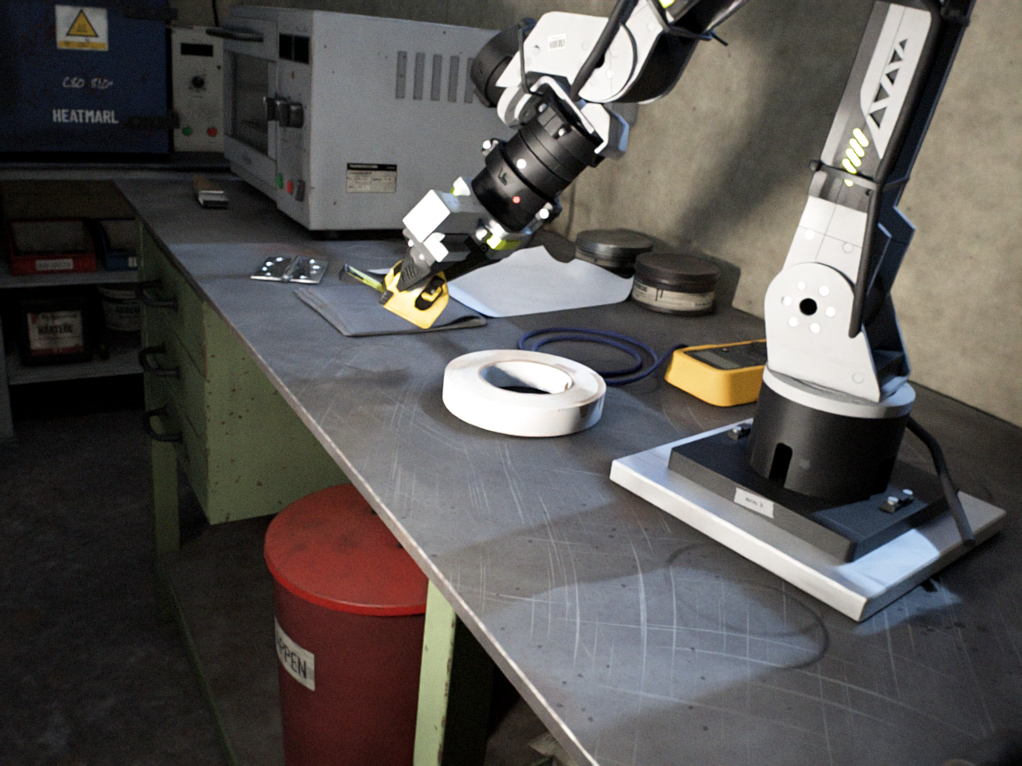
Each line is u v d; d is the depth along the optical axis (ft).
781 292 1.826
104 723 4.976
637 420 2.405
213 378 3.802
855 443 1.796
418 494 1.898
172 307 4.160
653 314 3.413
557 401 2.258
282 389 2.399
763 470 1.917
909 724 1.372
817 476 1.836
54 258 7.833
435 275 2.369
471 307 3.096
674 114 3.860
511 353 2.573
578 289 3.649
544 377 2.517
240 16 4.648
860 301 1.708
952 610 1.686
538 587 1.620
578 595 1.609
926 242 2.895
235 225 4.107
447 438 2.176
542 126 2.120
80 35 7.084
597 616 1.556
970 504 2.002
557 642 1.478
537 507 1.897
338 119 3.810
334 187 3.915
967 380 2.823
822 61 3.166
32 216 9.259
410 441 2.139
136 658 5.511
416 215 2.052
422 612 3.438
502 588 1.605
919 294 2.938
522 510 1.878
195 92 8.356
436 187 4.161
